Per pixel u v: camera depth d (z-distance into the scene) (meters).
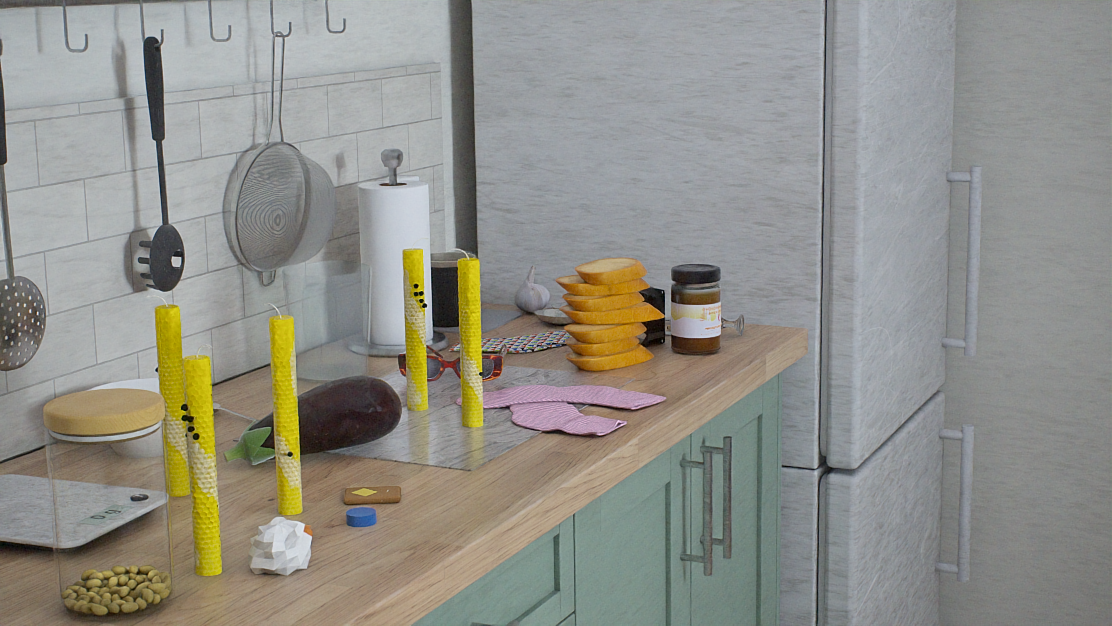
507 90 2.734
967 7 3.053
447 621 1.681
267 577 1.533
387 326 2.416
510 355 2.402
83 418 1.396
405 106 2.654
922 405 3.012
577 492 1.826
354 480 1.822
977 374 3.166
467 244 2.893
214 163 2.225
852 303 2.548
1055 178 3.040
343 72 2.509
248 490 1.793
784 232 2.574
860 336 2.561
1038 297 3.091
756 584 2.566
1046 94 3.021
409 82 2.660
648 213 2.666
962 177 2.988
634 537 2.110
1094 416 3.086
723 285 2.633
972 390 3.175
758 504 2.541
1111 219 3.011
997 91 3.057
